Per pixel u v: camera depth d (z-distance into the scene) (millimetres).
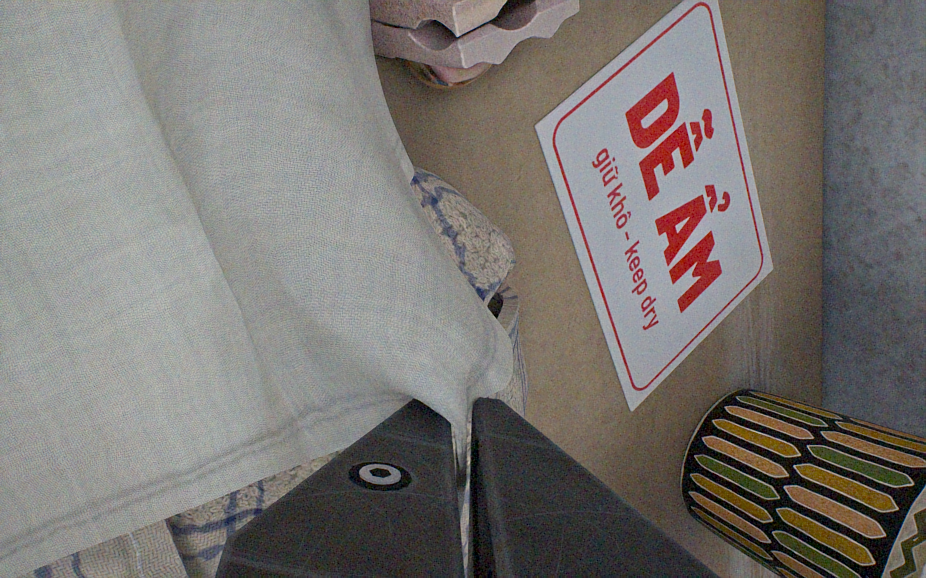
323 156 198
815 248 515
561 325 421
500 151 378
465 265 303
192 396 264
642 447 473
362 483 149
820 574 445
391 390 178
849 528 433
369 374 178
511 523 145
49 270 254
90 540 265
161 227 262
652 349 458
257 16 221
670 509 499
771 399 490
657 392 470
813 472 450
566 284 416
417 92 349
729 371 499
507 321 319
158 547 274
